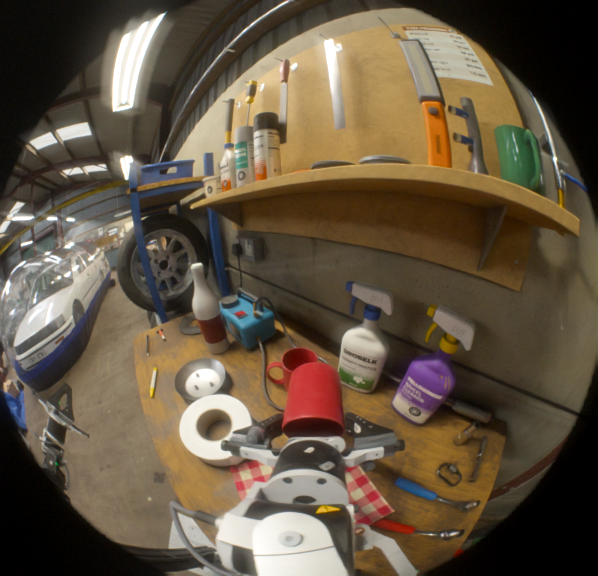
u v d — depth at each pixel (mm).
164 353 544
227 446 143
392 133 249
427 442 256
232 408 337
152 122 2779
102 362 1427
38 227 2824
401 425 313
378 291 318
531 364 156
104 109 1144
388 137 259
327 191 414
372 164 167
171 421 327
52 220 3707
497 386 235
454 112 113
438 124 129
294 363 466
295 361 464
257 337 562
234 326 570
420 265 337
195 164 993
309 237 535
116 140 2845
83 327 1536
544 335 130
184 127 1510
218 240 891
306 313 663
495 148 119
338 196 399
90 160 2774
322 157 383
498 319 227
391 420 331
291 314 732
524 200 63
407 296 381
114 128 2168
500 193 82
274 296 777
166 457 239
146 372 455
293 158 442
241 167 431
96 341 1743
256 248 696
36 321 780
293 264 626
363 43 132
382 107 229
